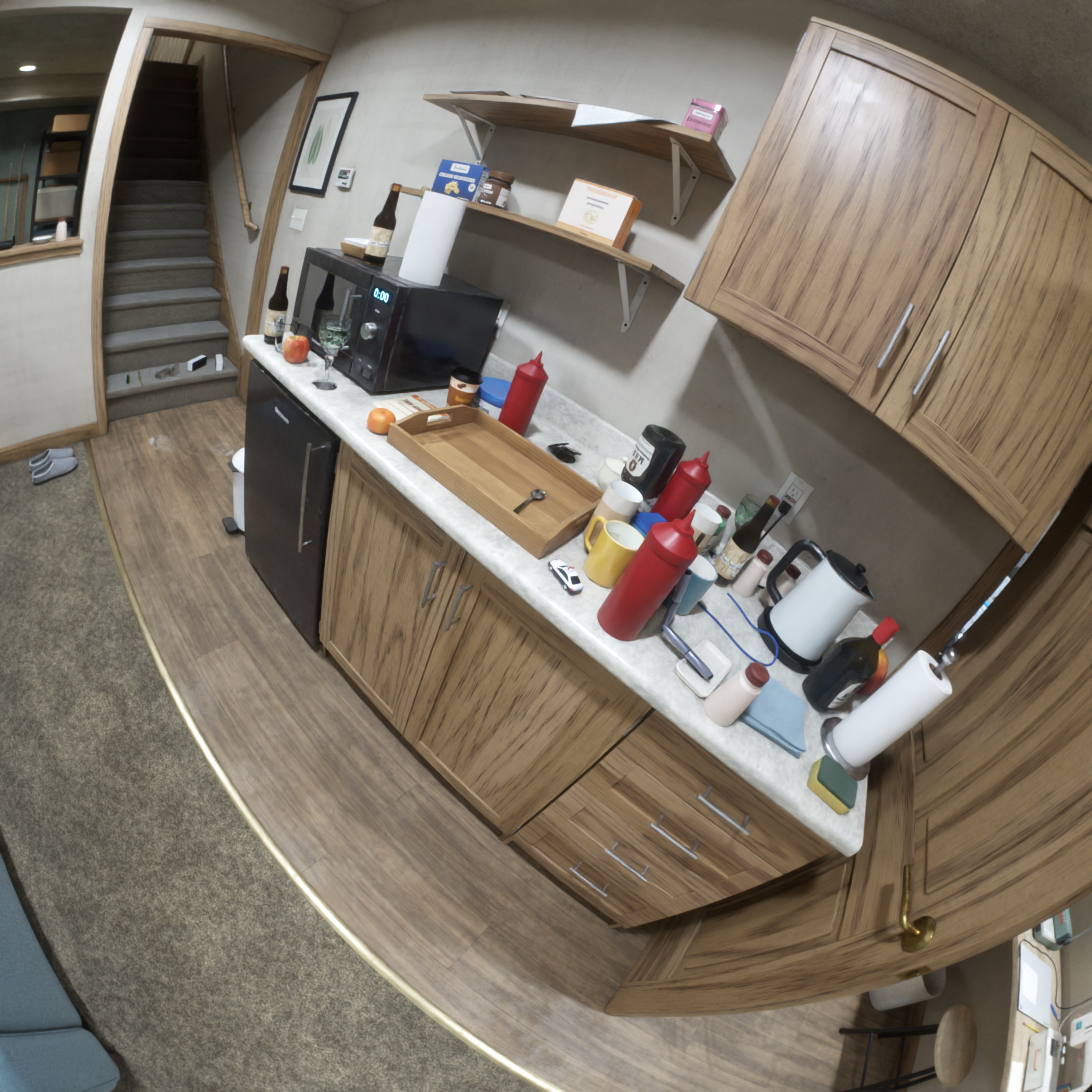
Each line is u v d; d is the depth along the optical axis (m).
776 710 0.696
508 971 0.873
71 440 1.604
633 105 0.856
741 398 1.007
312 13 1.062
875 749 0.604
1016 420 0.448
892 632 0.646
